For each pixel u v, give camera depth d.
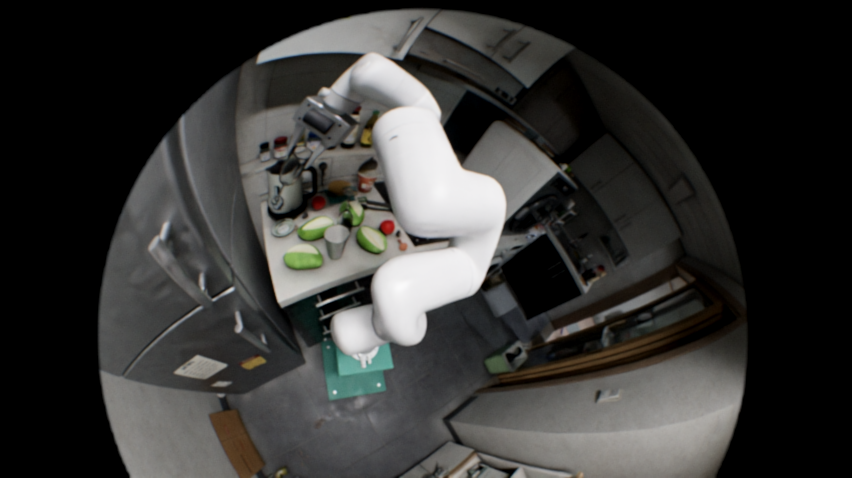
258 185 0.472
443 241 0.856
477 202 0.167
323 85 0.241
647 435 0.283
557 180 0.606
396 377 1.481
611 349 0.859
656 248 0.826
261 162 0.408
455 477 1.001
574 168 1.155
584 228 1.620
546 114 0.614
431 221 0.165
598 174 0.982
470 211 0.170
